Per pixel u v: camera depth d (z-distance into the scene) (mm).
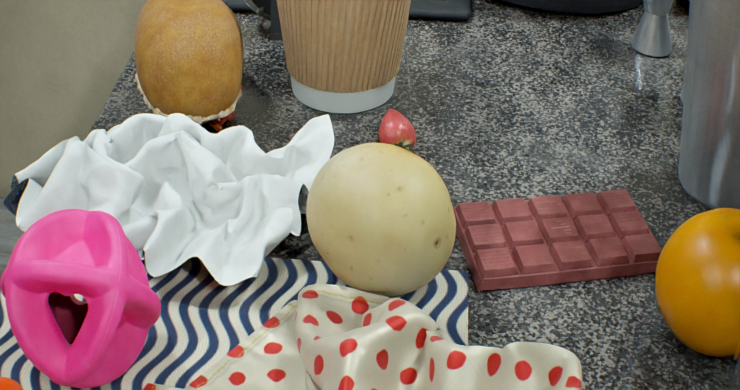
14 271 472
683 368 519
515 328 544
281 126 703
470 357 456
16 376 505
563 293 567
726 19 564
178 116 628
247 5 841
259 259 555
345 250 529
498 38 814
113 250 478
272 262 584
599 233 594
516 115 719
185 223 590
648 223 620
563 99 738
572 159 675
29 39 2097
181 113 655
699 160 623
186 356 522
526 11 856
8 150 2239
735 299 485
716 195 624
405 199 522
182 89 644
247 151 633
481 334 540
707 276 490
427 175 535
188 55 641
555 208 612
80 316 516
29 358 475
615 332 541
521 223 600
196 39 645
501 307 558
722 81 584
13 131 2213
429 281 547
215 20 659
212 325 541
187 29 648
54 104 2170
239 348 526
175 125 624
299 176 633
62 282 464
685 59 796
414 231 521
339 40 680
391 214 519
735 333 492
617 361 524
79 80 2136
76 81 2138
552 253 584
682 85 761
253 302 556
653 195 644
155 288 564
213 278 572
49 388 500
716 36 575
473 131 701
